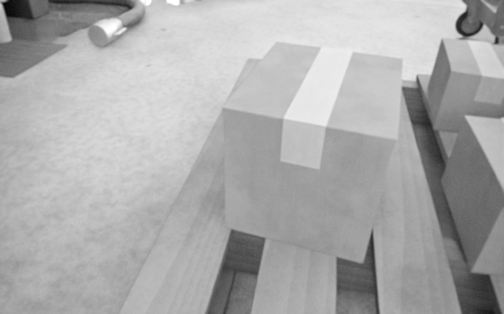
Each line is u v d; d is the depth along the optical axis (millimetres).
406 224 609
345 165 471
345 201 499
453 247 598
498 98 763
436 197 848
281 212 542
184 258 544
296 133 467
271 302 493
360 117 469
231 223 584
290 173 502
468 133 603
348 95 514
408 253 562
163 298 493
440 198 846
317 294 504
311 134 462
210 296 499
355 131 444
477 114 792
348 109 484
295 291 507
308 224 538
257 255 646
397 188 678
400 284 520
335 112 477
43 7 1834
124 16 1649
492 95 764
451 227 777
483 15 1421
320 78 553
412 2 2189
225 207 570
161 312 478
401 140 799
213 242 569
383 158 450
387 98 510
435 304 496
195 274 524
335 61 603
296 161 488
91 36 1520
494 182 503
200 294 499
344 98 507
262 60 601
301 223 541
